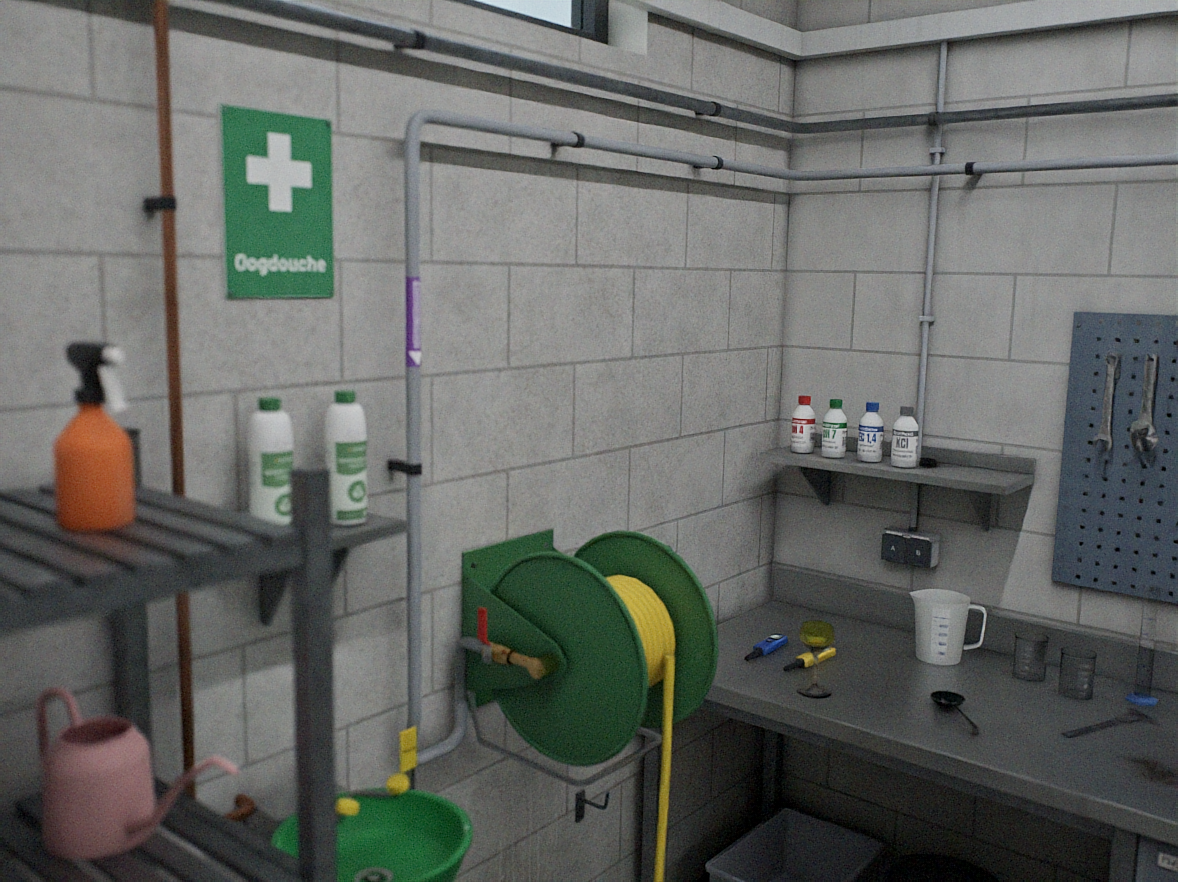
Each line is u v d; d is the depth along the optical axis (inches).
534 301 83.88
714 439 106.33
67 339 56.31
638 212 92.90
